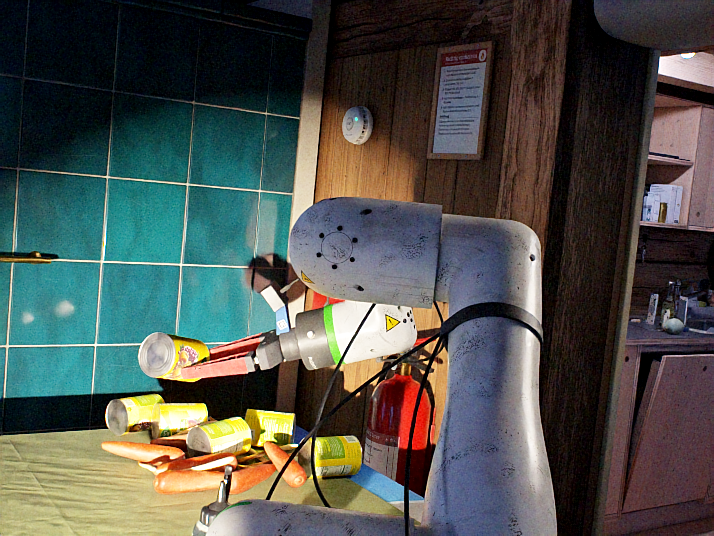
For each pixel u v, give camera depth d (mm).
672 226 4300
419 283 990
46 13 2136
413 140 2237
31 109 2144
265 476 1614
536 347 923
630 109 1857
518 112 1927
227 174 2447
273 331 1536
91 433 1831
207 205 2426
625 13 1661
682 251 4847
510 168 1939
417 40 2244
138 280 2344
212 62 2384
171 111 2337
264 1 2774
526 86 1907
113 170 2272
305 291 2665
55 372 2254
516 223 1020
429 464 2128
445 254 989
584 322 1858
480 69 2016
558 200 1807
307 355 1451
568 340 1839
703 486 4176
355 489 1638
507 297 934
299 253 1004
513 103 1940
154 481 1506
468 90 2049
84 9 2184
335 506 1539
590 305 1861
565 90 1802
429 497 808
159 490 1502
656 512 4098
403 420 2014
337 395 2498
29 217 2172
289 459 942
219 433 1685
